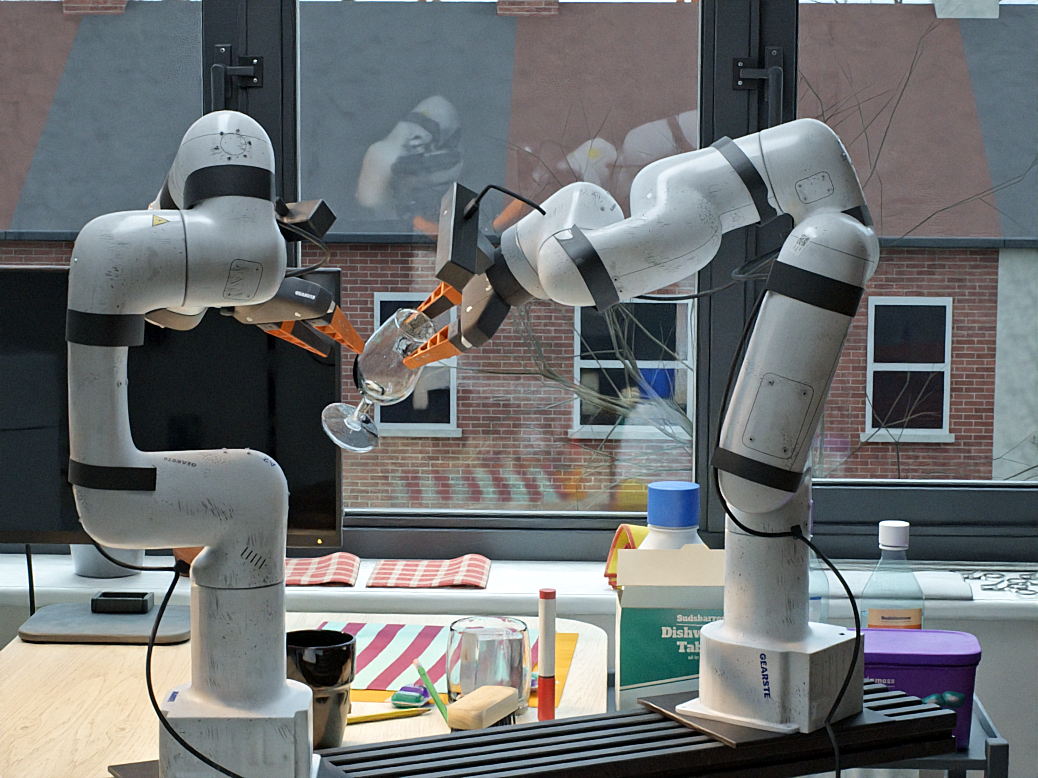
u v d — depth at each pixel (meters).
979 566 3.138
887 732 2.246
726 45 3.102
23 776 2.194
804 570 2.229
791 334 2.083
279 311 2.263
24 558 3.197
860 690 2.257
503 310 2.270
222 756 1.948
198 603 1.985
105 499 1.931
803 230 2.091
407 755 2.141
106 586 3.022
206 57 3.148
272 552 1.980
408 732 2.353
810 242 2.079
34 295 2.710
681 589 2.428
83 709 2.429
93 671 2.586
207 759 1.905
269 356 2.708
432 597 2.987
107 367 1.917
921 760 2.446
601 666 2.627
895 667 2.454
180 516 1.949
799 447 2.103
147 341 2.712
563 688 2.530
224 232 1.937
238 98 3.139
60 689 2.509
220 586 1.971
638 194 2.202
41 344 2.717
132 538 1.949
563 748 2.152
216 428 2.721
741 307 3.144
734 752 2.169
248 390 2.714
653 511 2.643
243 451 1.991
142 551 3.095
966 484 3.195
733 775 2.172
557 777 2.087
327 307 2.245
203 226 1.937
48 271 2.707
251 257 1.940
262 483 1.973
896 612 2.641
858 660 2.249
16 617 3.031
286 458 2.722
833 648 2.208
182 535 1.959
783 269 2.086
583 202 2.215
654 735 2.197
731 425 2.115
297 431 2.718
